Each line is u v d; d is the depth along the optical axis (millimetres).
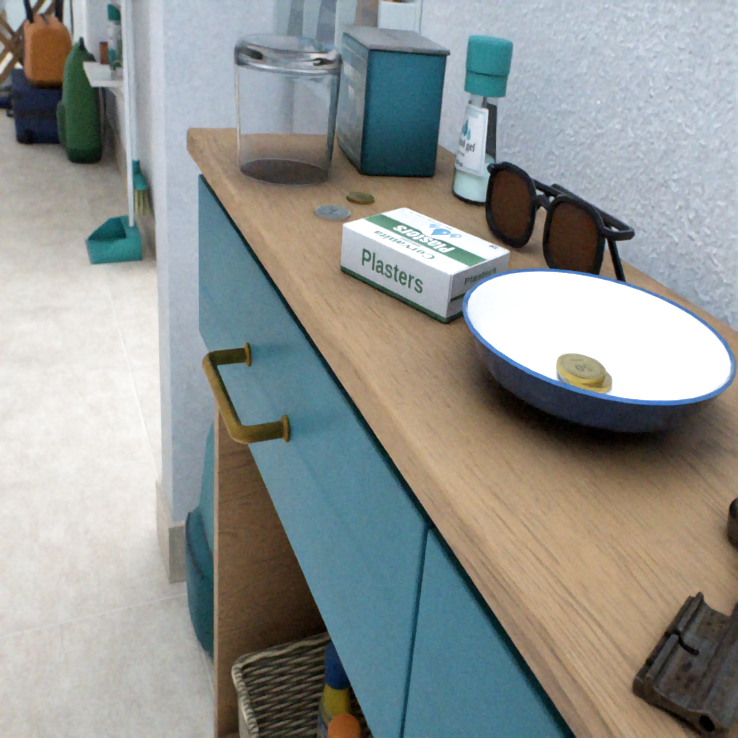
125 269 2667
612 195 590
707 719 222
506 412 360
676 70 523
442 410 355
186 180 1227
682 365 385
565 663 242
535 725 272
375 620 405
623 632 252
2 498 1627
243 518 890
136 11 2789
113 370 2104
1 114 4176
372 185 642
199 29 1155
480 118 606
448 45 796
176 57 1156
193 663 1331
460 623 318
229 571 909
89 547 1535
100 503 1648
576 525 295
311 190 612
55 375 2051
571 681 239
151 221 2772
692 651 240
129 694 1266
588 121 608
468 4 755
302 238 521
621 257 586
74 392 1993
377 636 404
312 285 457
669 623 257
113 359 2153
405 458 338
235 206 582
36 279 2524
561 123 639
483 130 607
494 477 316
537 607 258
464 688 319
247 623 949
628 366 395
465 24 763
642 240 565
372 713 420
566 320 419
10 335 2201
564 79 631
